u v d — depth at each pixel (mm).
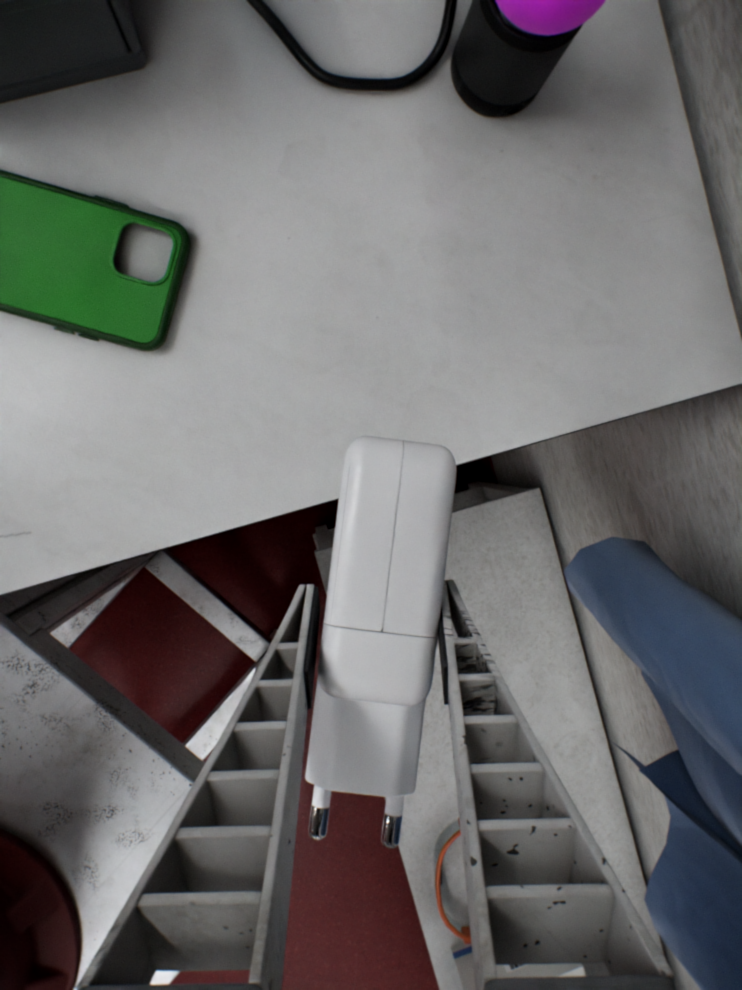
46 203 459
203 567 1379
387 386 490
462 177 488
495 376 495
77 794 634
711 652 500
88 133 470
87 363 475
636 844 1098
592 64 492
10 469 475
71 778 633
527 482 1128
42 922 626
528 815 166
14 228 458
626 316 500
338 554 203
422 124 485
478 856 142
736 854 571
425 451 205
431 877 1053
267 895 137
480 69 441
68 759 632
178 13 471
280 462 487
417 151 485
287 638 206
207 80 474
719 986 605
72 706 631
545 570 1048
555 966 964
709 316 505
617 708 1008
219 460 484
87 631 1368
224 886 156
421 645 201
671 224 500
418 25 482
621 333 501
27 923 611
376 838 1424
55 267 461
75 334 474
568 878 154
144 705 1381
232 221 479
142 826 639
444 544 204
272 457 487
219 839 149
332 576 204
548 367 498
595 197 495
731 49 448
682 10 482
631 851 1074
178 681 1384
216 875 155
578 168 494
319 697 211
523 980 122
